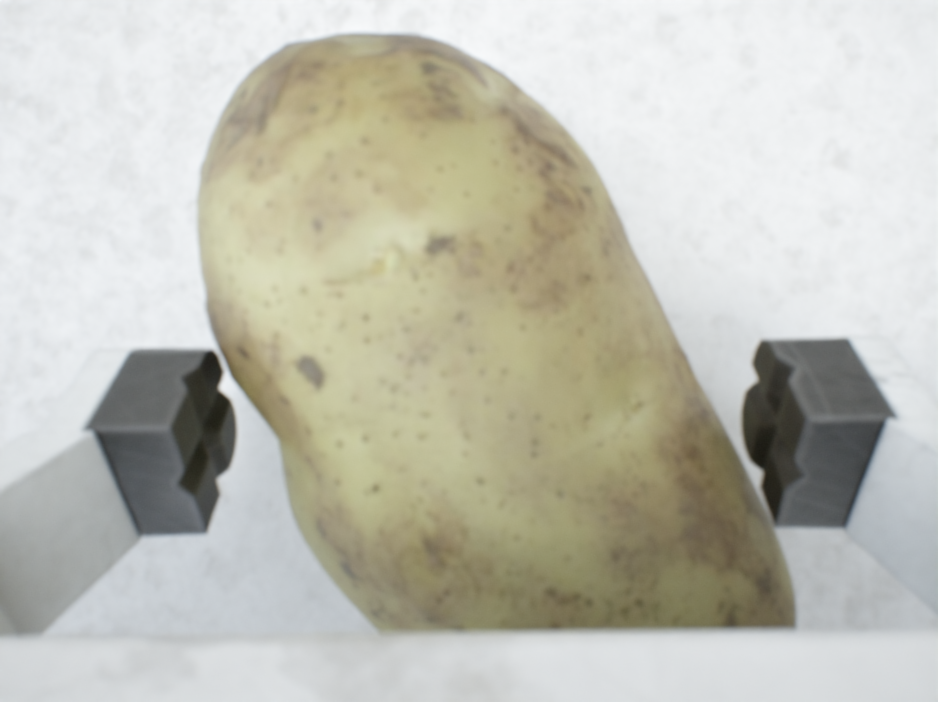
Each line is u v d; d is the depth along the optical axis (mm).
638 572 85
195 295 134
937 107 135
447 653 54
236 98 99
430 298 84
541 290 87
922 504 82
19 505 80
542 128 98
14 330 134
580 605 84
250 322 90
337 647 54
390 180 85
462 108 90
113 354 96
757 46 137
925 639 54
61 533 85
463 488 84
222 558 128
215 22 141
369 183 85
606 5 139
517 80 138
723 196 134
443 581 85
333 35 105
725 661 52
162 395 90
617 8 139
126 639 56
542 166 93
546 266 88
